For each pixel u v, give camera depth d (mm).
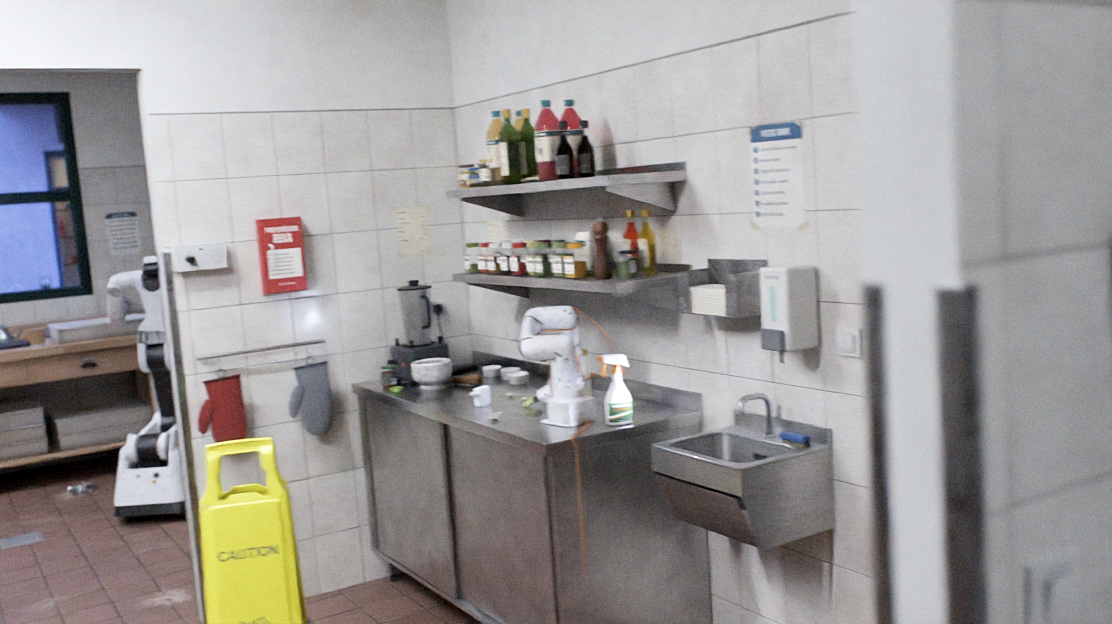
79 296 7359
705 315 3187
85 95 7305
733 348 3291
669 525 3420
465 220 4739
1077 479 1135
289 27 4291
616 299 3803
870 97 1077
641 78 3524
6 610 4584
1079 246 1113
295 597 3097
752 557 3334
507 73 4268
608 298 3846
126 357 6909
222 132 4177
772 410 3174
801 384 3056
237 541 3073
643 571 3375
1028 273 1069
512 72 4233
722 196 3250
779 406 3146
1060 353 1106
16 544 5546
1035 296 1078
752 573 3344
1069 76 1086
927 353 1055
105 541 5487
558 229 4081
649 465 3363
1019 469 1080
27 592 4794
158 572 4940
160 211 4070
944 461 1051
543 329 3558
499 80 4330
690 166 3363
